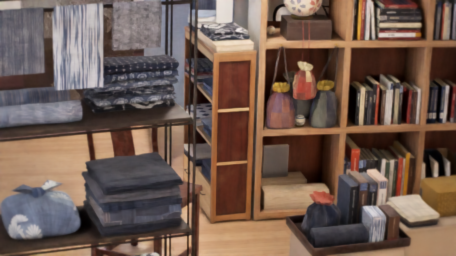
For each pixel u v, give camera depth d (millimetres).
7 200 4256
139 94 4255
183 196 5750
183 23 8127
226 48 6267
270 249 6244
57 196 4273
